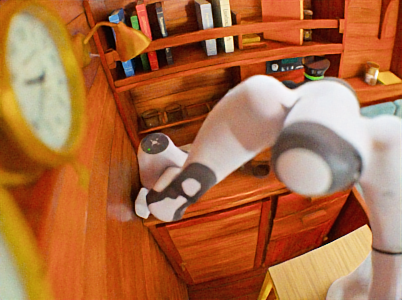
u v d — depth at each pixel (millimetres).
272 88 340
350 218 1042
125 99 924
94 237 418
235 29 739
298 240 1202
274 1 802
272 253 1239
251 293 1338
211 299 1345
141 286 591
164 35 776
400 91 1065
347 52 1099
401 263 268
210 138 418
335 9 761
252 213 899
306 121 269
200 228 908
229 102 373
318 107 283
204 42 862
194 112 1206
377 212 286
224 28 732
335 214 1092
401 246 270
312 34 958
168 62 844
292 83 1018
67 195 361
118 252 514
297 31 824
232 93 376
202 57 864
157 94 1105
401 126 242
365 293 404
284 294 624
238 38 843
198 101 1168
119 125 824
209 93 1150
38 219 237
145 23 726
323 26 760
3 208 117
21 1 152
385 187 256
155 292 703
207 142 424
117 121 807
